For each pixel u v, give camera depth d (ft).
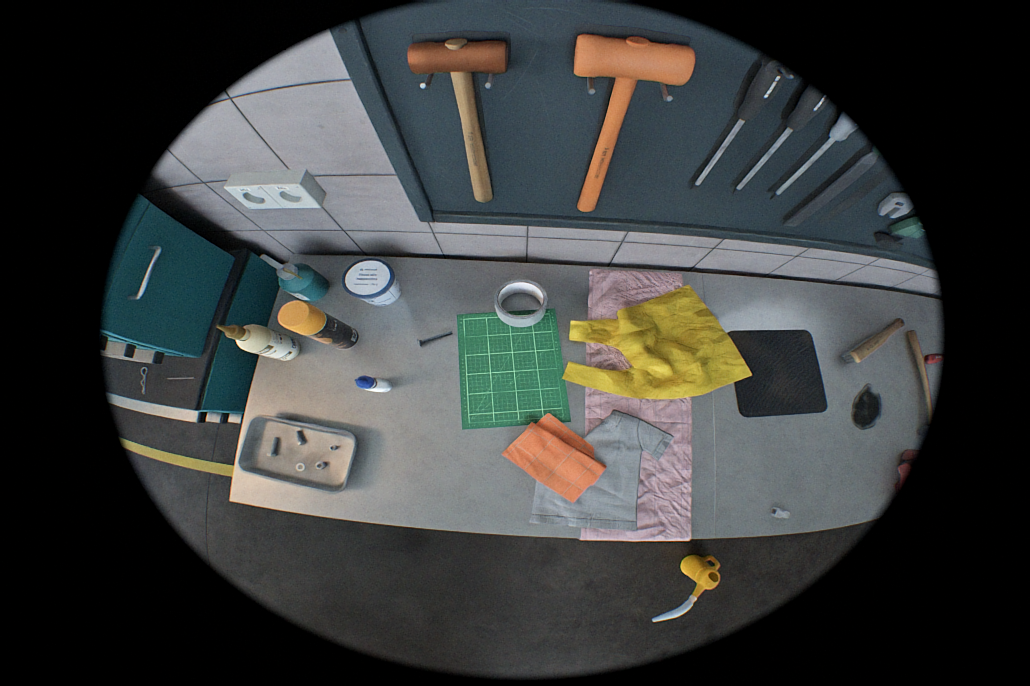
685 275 2.757
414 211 2.240
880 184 1.487
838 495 2.221
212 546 4.493
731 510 2.214
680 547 4.614
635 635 4.206
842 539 4.538
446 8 0.898
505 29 0.992
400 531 4.687
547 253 2.732
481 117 1.403
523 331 2.599
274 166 1.787
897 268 2.427
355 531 4.673
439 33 1.007
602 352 2.556
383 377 2.498
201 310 2.315
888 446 2.319
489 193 1.862
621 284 2.726
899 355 2.551
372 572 4.495
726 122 1.316
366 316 2.642
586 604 4.377
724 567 4.504
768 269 2.728
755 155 1.480
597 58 0.961
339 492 2.140
